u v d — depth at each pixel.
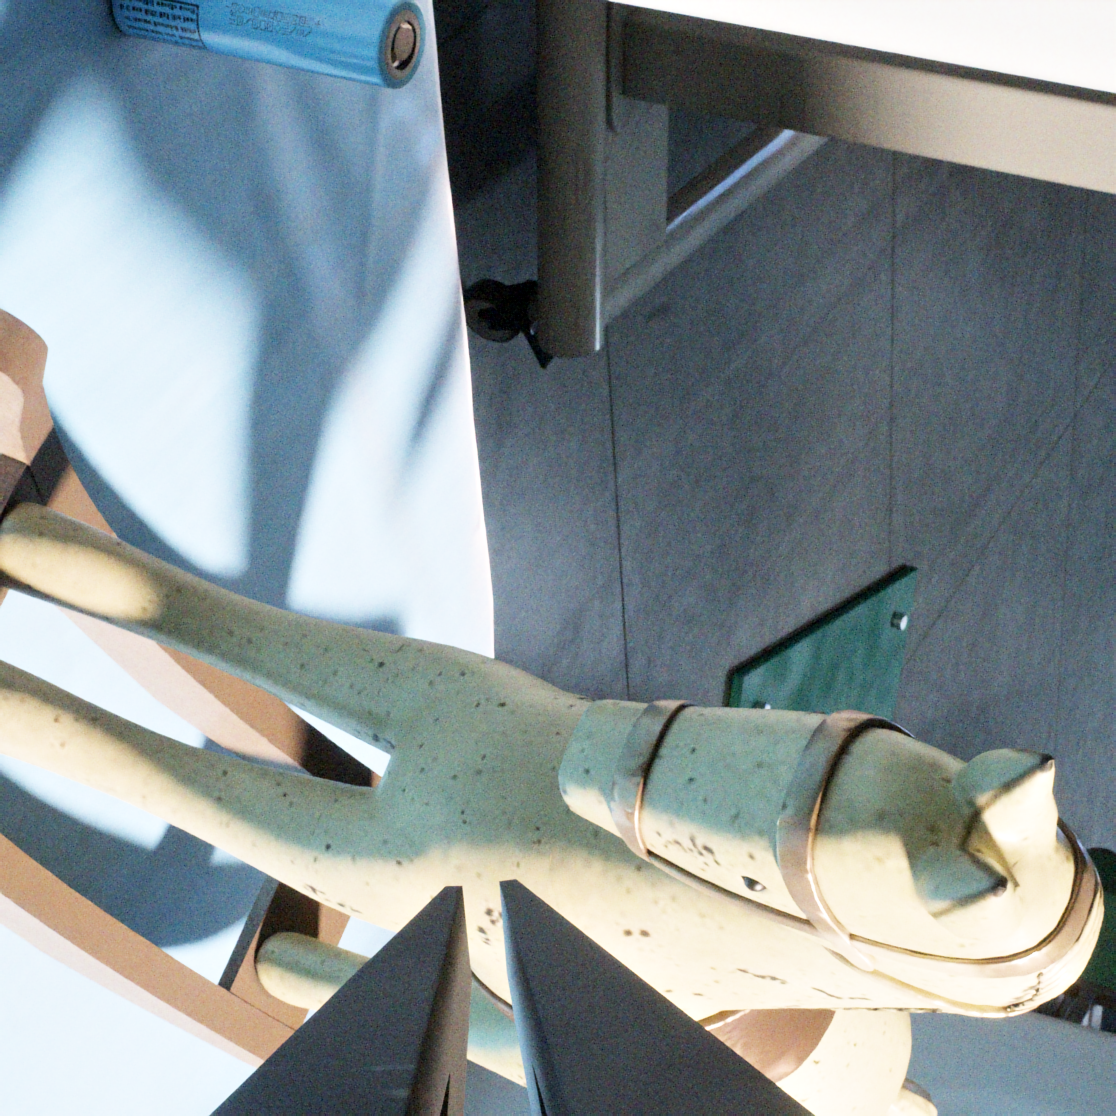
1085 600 3.976
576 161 1.994
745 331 2.632
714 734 0.434
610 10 1.976
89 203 0.604
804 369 2.790
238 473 0.686
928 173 2.966
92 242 0.608
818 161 2.687
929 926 0.418
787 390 2.764
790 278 2.698
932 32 0.716
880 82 1.919
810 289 2.751
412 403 0.756
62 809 0.653
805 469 2.862
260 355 0.682
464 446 0.793
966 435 3.304
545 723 0.496
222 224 0.653
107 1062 0.699
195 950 0.721
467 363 0.792
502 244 2.162
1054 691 3.949
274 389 0.691
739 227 2.559
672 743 0.438
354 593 0.753
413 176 0.728
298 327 0.694
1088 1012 3.420
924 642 3.360
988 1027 0.889
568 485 2.374
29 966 0.656
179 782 0.522
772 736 0.427
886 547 3.148
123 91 0.605
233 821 0.518
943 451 3.243
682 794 0.433
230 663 0.533
